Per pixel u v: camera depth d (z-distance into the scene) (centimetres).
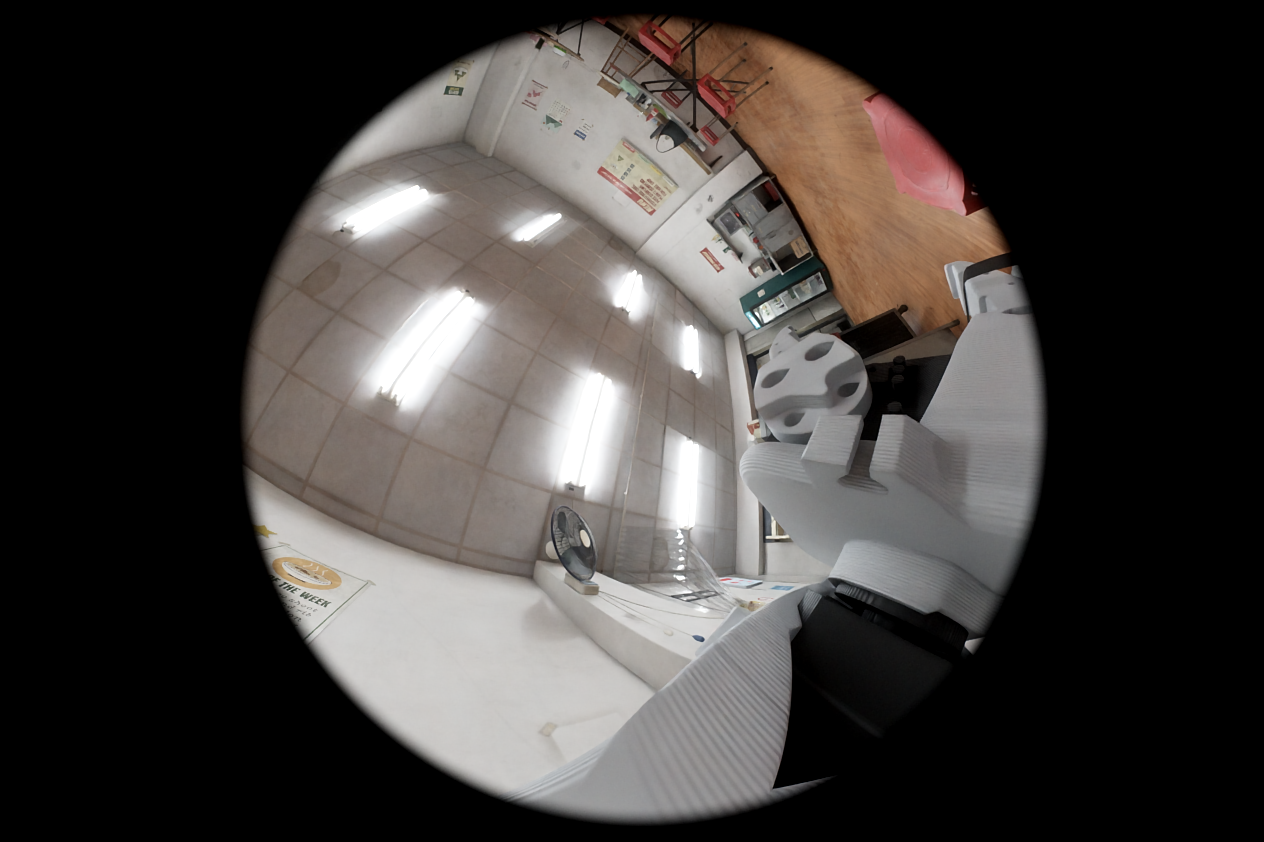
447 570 92.6
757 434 158.7
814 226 224.5
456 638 41.4
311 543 33.0
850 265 189.6
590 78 129.4
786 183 198.8
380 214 101.9
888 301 141.1
